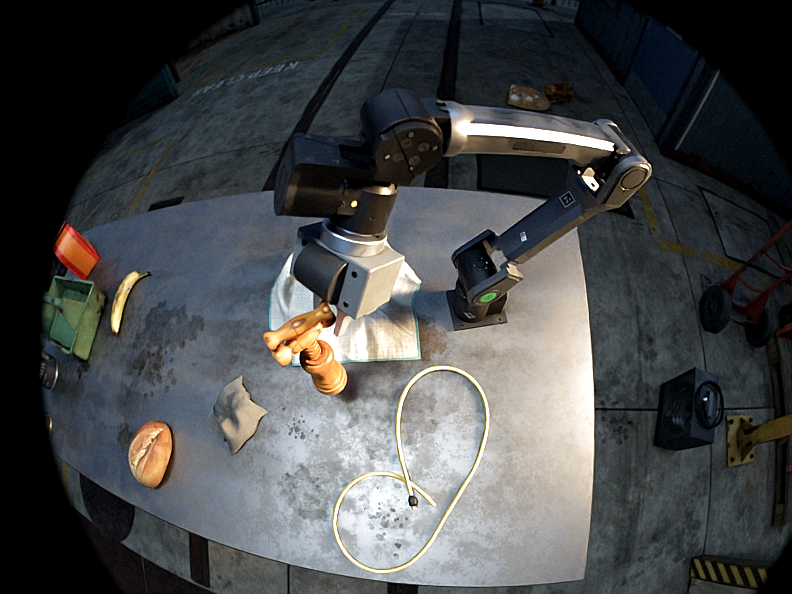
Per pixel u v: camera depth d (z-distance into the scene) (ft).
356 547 1.800
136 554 3.789
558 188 6.257
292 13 10.889
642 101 7.323
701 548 4.174
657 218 6.211
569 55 8.752
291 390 2.073
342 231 1.115
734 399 5.022
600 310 5.451
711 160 6.518
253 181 6.219
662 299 5.582
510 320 2.250
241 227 2.455
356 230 1.085
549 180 6.316
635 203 6.294
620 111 7.568
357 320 2.192
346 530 1.829
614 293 5.564
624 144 1.090
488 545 1.826
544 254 2.417
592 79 8.156
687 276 5.787
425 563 1.785
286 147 6.535
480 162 6.389
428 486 1.929
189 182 6.326
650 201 6.355
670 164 6.932
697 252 6.008
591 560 4.236
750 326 5.322
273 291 2.272
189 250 2.394
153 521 4.077
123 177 6.701
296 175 0.839
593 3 8.054
